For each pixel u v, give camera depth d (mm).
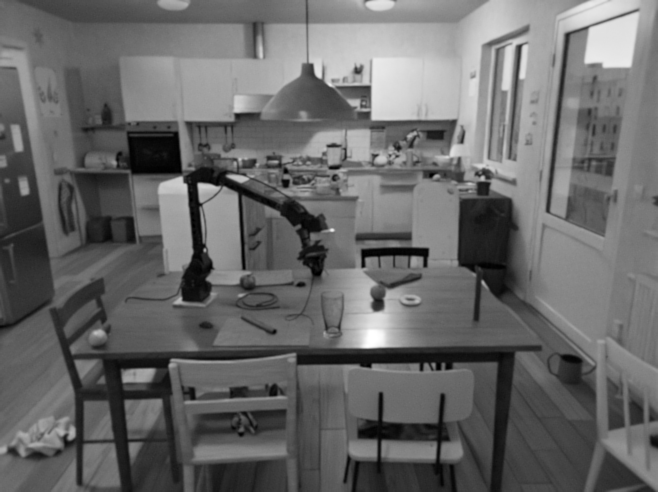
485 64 5173
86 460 2259
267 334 1788
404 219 6034
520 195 4163
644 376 1439
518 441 2361
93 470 2195
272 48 6046
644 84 2595
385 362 1790
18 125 3737
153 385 2016
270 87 5825
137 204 5911
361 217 6015
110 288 4484
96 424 2517
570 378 2846
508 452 2285
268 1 4809
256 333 1797
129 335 1802
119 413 1805
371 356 1783
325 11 5282
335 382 2879
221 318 1943
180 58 6052
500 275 4187
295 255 4012
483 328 1837
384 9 4828
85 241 6127
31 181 3888
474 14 5345
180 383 1488
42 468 2215
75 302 2071
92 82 6100
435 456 1588
